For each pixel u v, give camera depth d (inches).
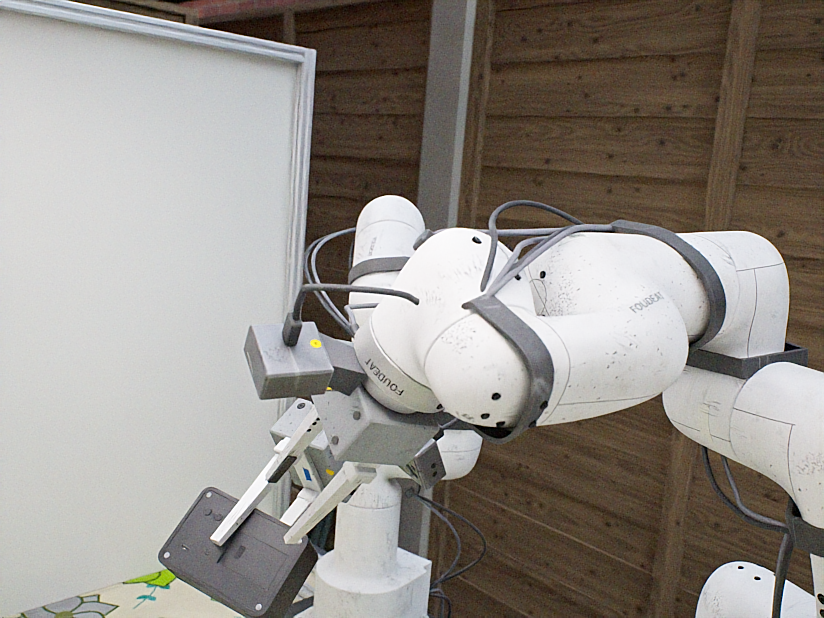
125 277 42.31
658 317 19.02
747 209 51.87
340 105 80.59
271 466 24.39
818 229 48.82
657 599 57.41
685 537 56.17
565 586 63.89
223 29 95.68
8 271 38.30
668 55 55.20
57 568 42.57
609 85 58.64
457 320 17.93
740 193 52.14
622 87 57.88
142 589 44.78
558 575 64.40
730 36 51.33
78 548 43.18
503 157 65.94
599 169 59.47
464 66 66.74
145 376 44.08
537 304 20.82
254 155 46.30
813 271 49.11
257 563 24.29
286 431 27.05
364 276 32.29
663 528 56.75
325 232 83.52
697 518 55.51
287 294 49.23
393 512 39.46
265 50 44.71
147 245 42.83
